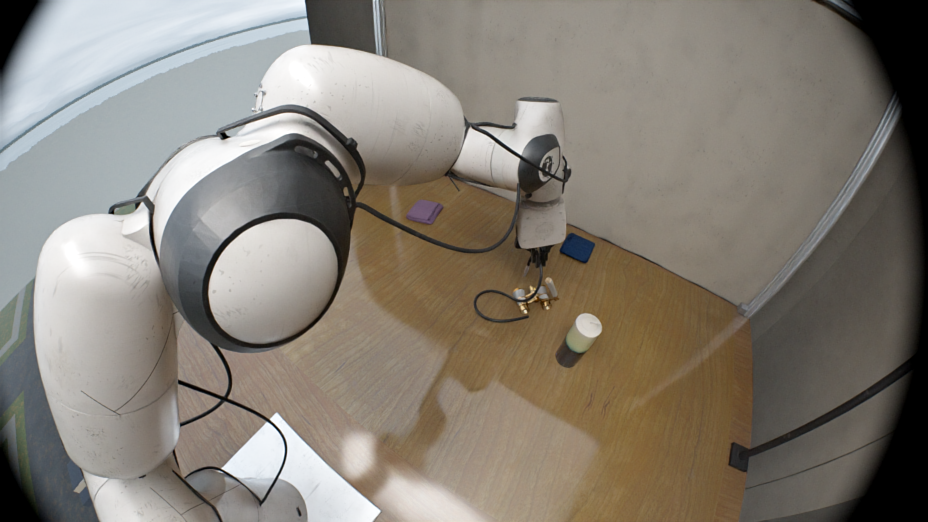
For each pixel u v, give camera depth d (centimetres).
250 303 11.6
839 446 28.9
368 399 60.1
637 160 74.9
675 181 71.0
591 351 67.9
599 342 69.6
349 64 16.9
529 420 57.1
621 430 54.0
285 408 57.4
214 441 49.8
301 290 13.3
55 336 8.3
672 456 48.3
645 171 75.3
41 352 8.1
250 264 11.2
